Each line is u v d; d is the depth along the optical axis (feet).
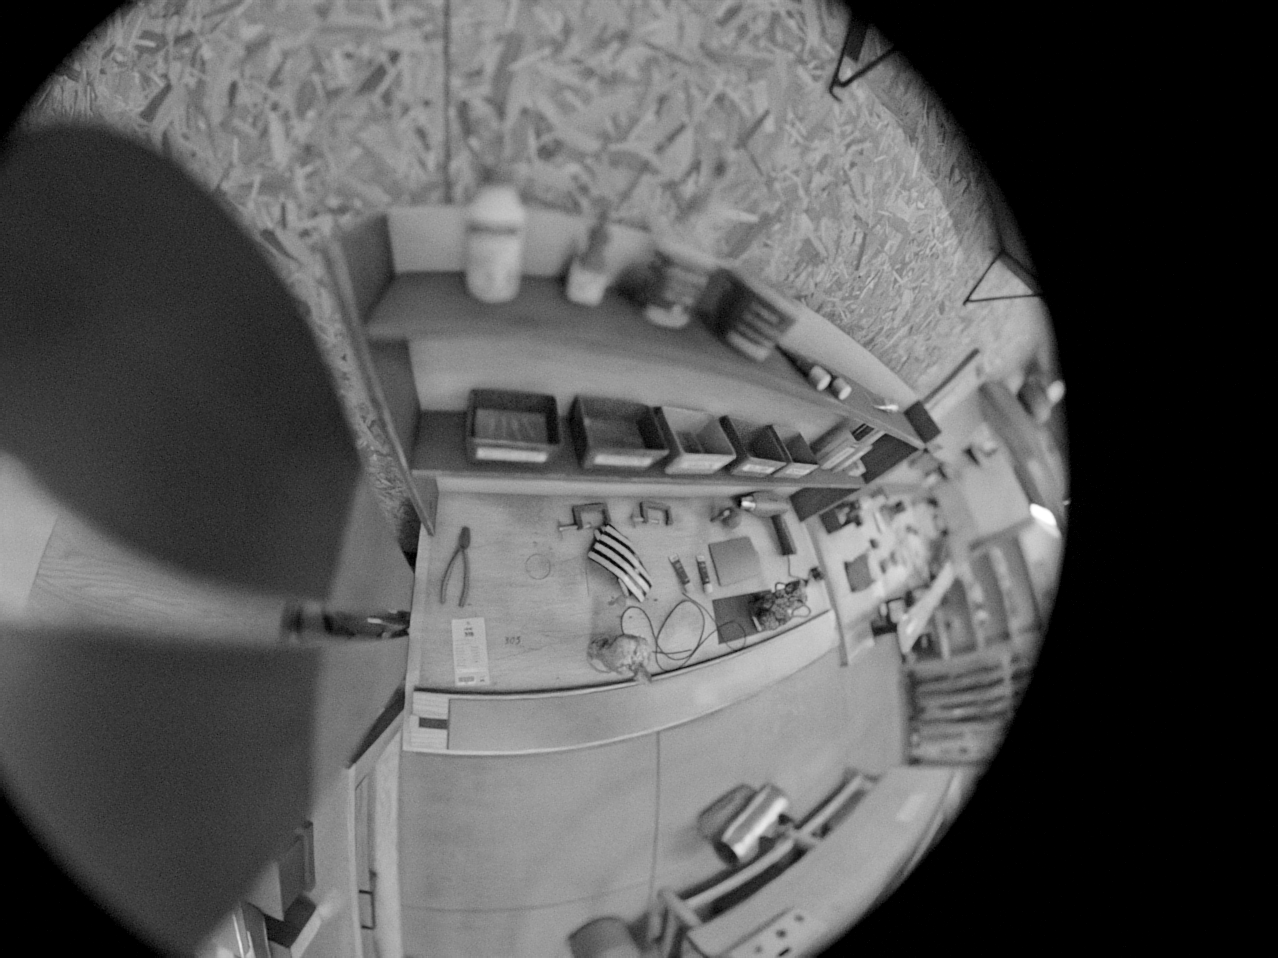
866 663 2.853
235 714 0.174
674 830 2.026
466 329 0.632
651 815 2.288
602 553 1.924
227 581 0.209
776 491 2.271
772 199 0.478
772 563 1.942
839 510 2.049
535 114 0.457
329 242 0.430
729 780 2.375
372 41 0.241
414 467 1.230
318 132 0.445
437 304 0.663
